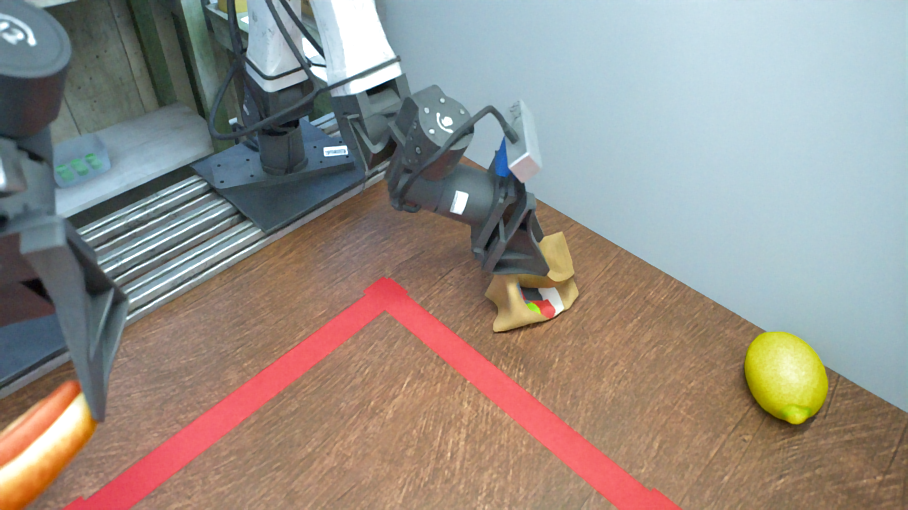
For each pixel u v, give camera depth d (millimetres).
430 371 656
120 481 557
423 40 918
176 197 814
